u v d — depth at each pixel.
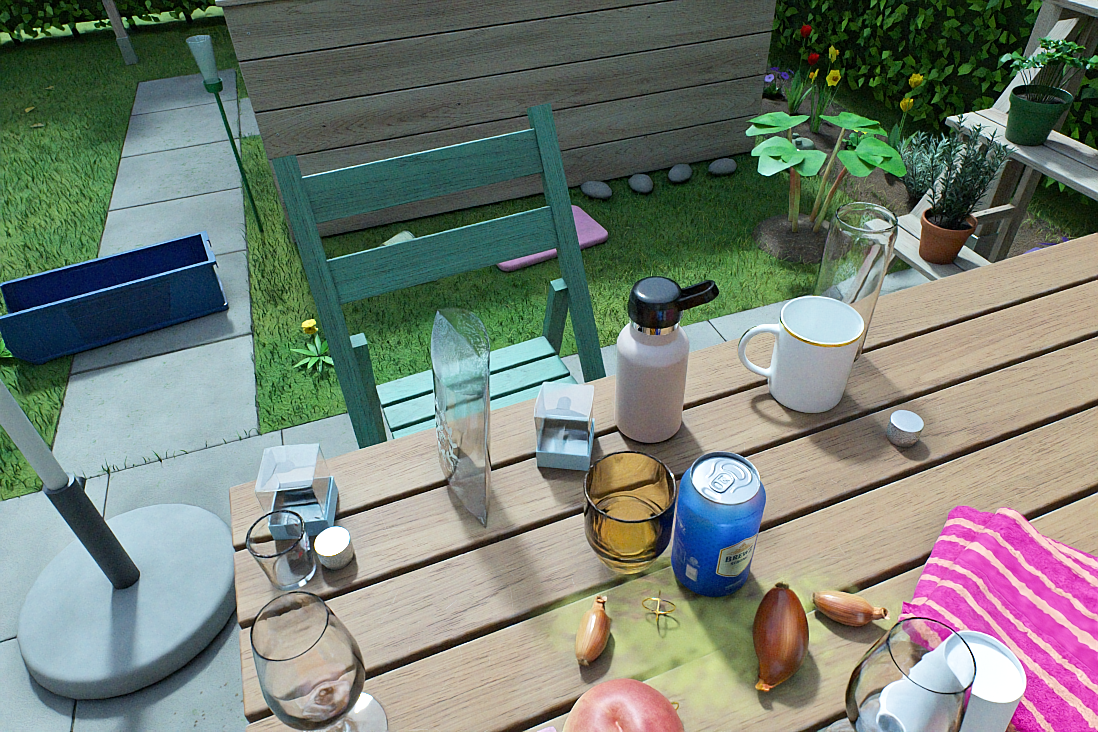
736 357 0.855
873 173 2.768
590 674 0.573
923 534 0.660
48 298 2.173
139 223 2.691
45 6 4.187
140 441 1.832
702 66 2.631
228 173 2.984
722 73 2.675
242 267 2.431
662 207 2.635
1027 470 0.711
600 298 2.223
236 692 1.331
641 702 0.481
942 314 0.902
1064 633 0.550
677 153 2.819
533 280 2.311
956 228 1.714
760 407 0.791
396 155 2.454
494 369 1.300
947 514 0.675
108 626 1.364
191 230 2.637
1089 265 0.970
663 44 2.531
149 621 1.371
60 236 2.640
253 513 0.707
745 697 0.555
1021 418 0.764
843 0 3.148
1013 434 0.757
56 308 2.016
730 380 0.825
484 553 0.662
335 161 2.398
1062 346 0.858
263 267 2.429
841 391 0.772
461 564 0.654
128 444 1.826
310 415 1.881
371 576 0.649
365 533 0.684
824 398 0.765
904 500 0.689
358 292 1.125
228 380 1.996
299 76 2.206
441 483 0.731
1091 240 1.016
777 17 3.623
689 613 0.608
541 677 0.573
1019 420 0.762
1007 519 0.621
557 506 0.699
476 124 2.486
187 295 2.169
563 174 1.197
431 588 0.637
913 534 0.660
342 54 2.209
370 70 2.263
